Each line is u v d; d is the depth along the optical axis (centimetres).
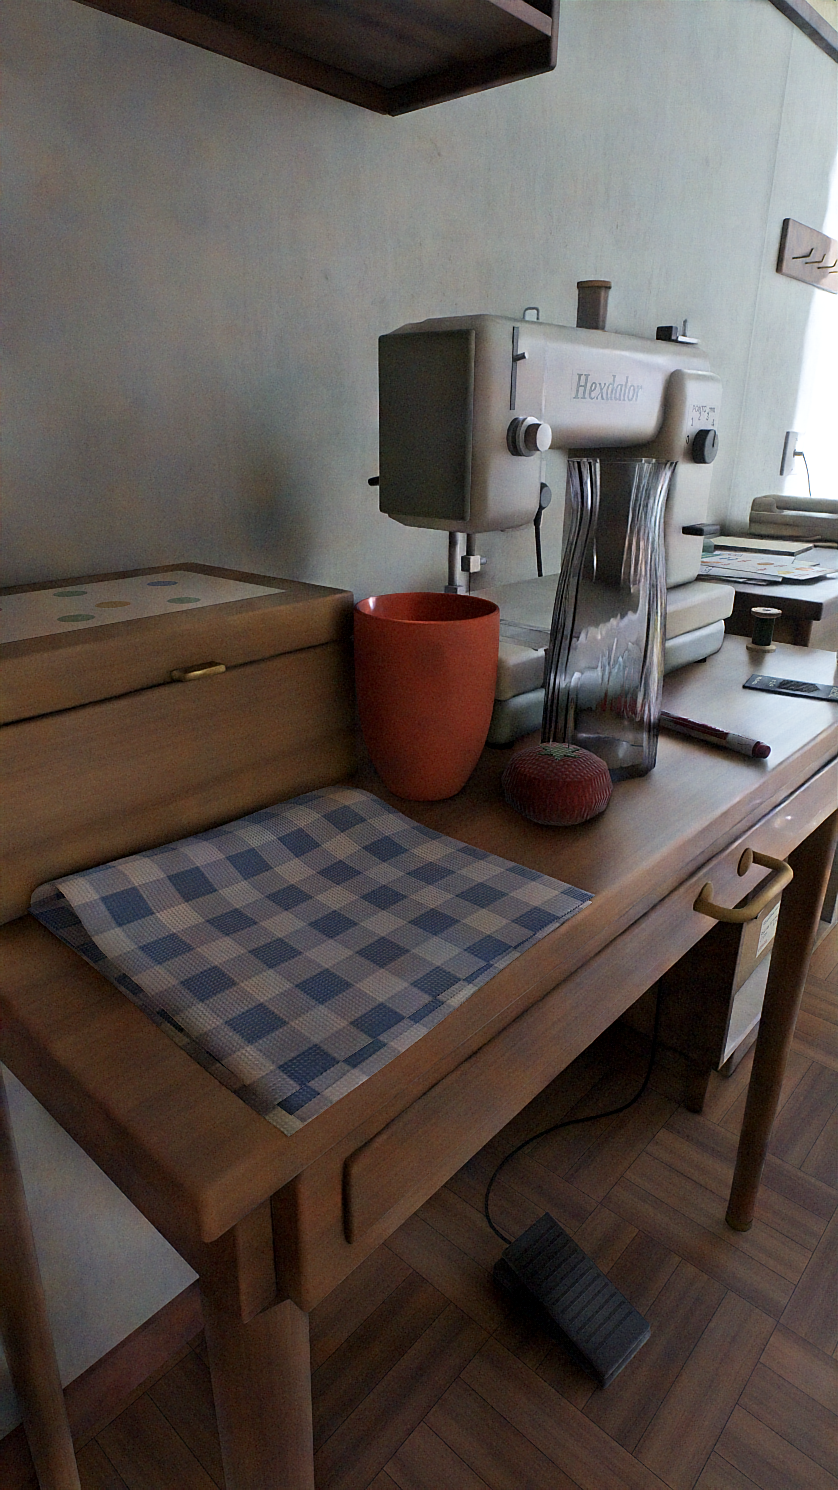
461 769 52.5
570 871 45.7
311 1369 94.5
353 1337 97.8
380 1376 93.9
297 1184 31.9
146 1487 83.9
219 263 68.3
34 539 62.8
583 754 50.9
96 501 65.6
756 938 136.9
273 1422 38.0
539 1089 45.6
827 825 89.3
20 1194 67.3
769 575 107.5
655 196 111.3
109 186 60.6
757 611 88.8
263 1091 29.9
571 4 90.9
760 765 60.2
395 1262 106.6
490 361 55.2
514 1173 119.4
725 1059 123.2
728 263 130.3
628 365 67.9
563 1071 138.2
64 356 61.2
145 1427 88.9
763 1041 100.9
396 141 78.3
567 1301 97.7
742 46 118.0
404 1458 86.5
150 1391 92.2
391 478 61.4
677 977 122.3
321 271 75.7
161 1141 28.4
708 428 78.0
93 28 57.4
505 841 48.9
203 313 68.4
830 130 145.2
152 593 51.6
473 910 41.0
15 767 38.9
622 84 100.6
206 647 45.5
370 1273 105.2
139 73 60.2
